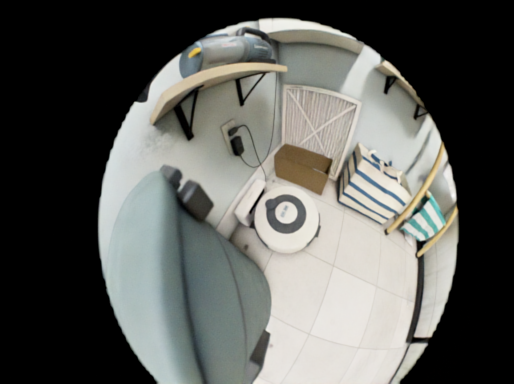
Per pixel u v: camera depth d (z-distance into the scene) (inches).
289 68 11.28
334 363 11.07
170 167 2.76
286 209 19.62
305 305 16.34
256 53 3.74
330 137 19.93
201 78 2.37
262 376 10.97
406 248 17.60
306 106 17.11
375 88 6.52
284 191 21.55
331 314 15.23
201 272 2.40
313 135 21.66
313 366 11.44
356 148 16.85
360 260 18.42
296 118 20.22
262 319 6.82
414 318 8.38
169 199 2.02
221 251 4.48
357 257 18.73
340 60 5.79
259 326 5.76
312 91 14.12
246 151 17.72
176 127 5.79
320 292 16.99
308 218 18.88
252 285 6.66
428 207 8.24
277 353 13.10
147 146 3.79
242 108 12.01
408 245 17.79
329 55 5.83
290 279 18.27
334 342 13.03
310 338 13.90
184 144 7.65
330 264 18.81
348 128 16.25
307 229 18.12
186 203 2.71
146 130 2.85
